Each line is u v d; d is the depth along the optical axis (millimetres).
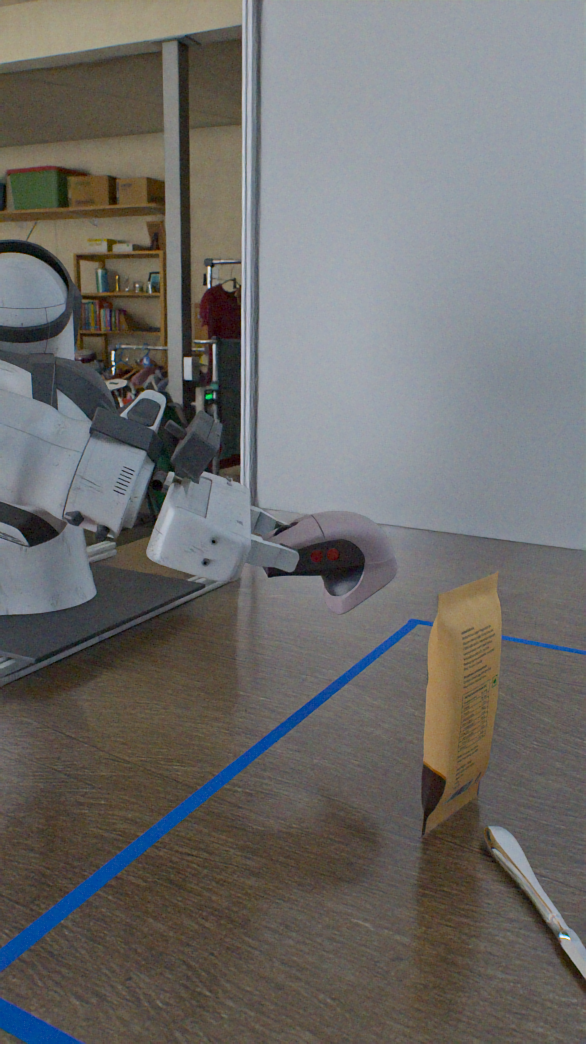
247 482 1646
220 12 3763
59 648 842
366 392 1514
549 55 1276
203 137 6675
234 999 440
